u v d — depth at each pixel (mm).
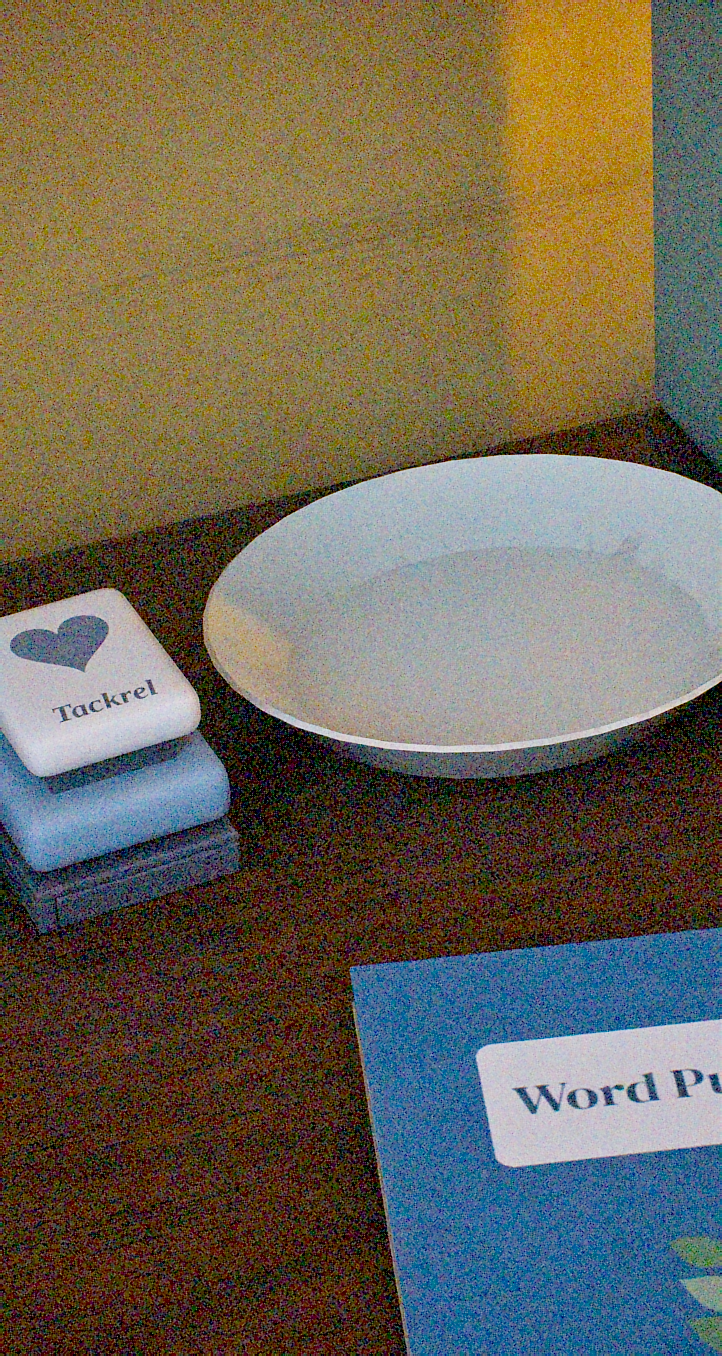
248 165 1005
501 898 874
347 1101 817
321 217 1022
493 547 990
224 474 1055
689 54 968
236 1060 830
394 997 828
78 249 1000
